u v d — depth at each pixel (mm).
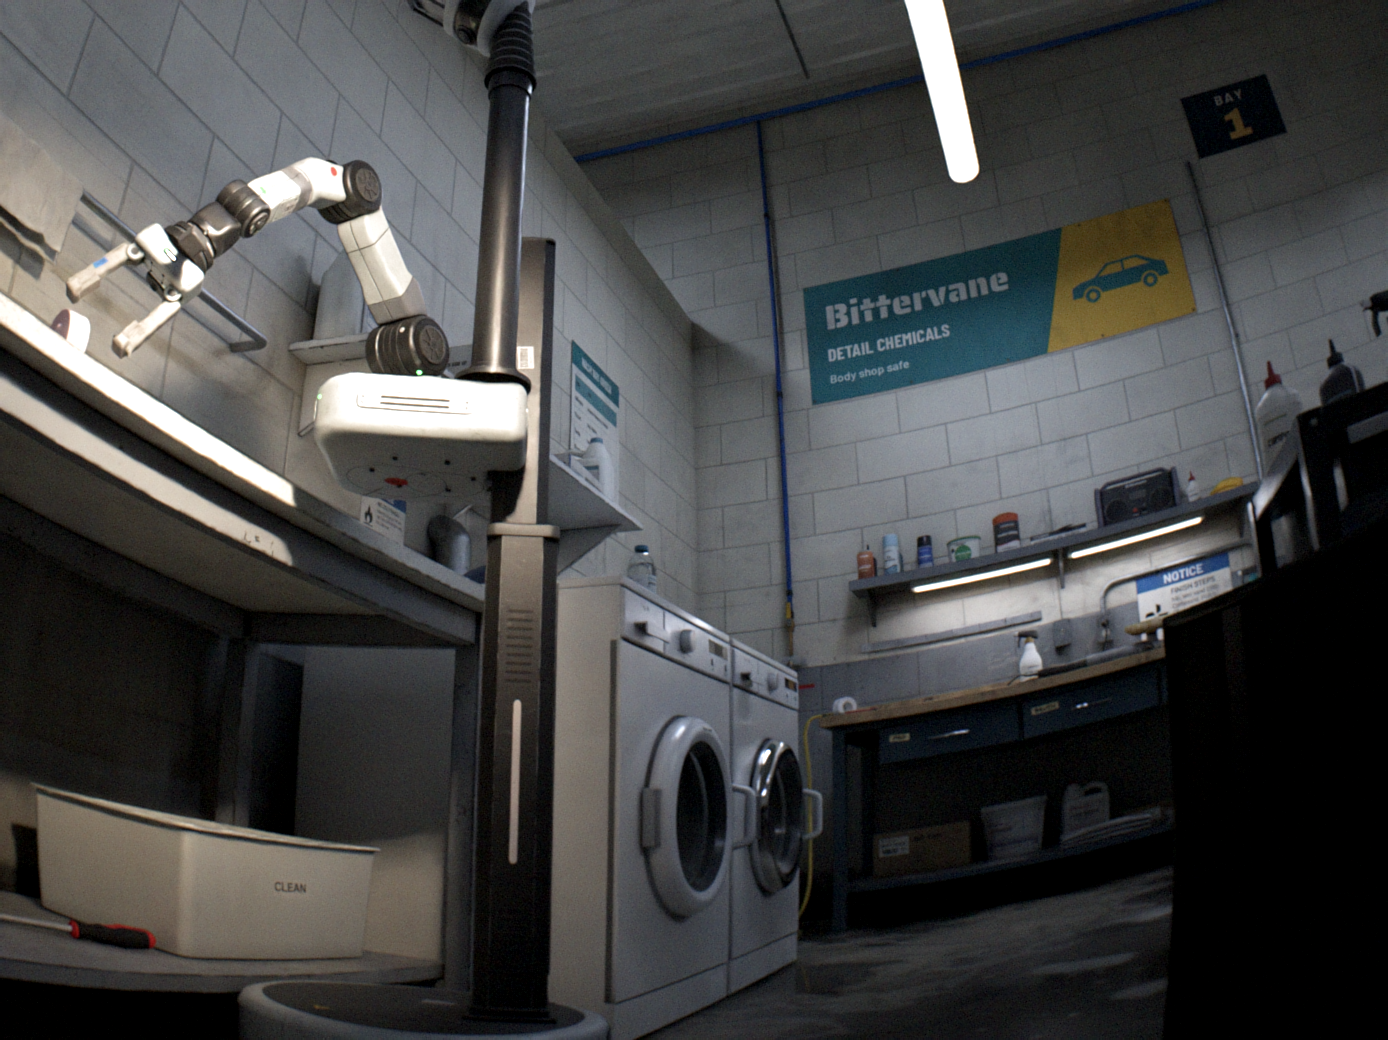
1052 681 3077
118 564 1599
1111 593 3786
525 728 1101
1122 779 3231
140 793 1498
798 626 4271
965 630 3955
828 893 3403
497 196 1443
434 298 3093
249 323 2288
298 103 2697
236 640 1818
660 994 1440
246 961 1046
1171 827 2562
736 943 1839
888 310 5042
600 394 4059
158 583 1670
